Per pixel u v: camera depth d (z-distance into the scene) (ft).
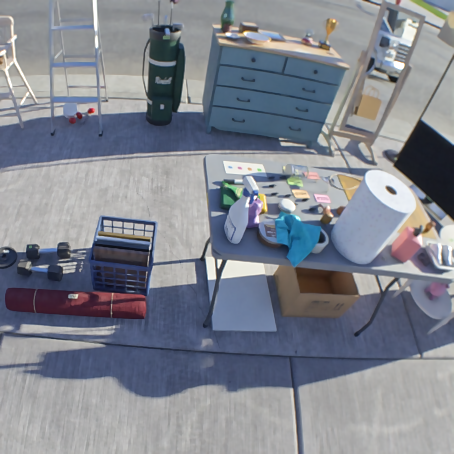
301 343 5.937
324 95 7.705
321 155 9.151
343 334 5.995
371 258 3.846
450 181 7.229
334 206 4.528
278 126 8.792
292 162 8.889
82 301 6.032
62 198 8.061
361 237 3.650
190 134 9.521
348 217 3.753
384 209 3.212
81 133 9.580
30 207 7.922
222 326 6.104
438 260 3.861
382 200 3.203
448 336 5.809
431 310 5.515
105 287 6.644
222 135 9.525
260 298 6.407
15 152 9.163
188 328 6.177
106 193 8.127
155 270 6.885
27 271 6.658
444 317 5.368
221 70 7.740
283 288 6.248
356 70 7.367
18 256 7.131
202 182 8.334
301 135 8.877
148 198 8.016
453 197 7.315
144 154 8.967
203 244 7.239
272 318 6.163
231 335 6.078
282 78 7.595
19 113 9.474
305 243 3.999
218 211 4.438
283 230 4.074
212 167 4.947
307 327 6.112
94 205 7.909
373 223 3.418
